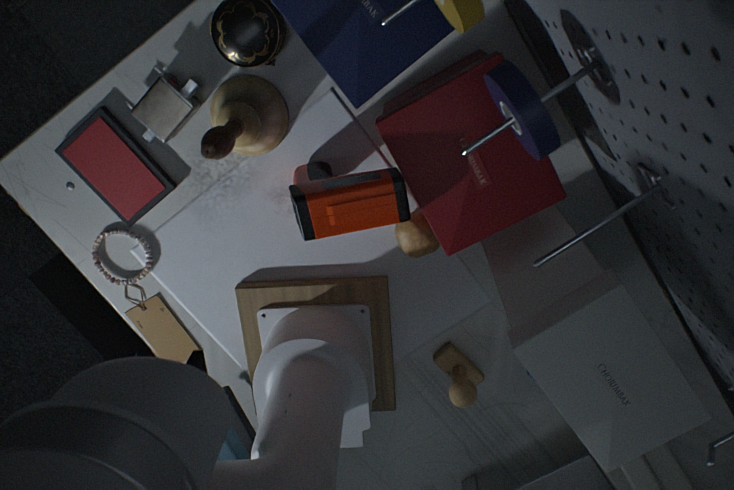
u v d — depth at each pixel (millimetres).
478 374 732
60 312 1778
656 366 463
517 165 530
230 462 508
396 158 532
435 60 614
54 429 185
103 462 180
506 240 631
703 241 410
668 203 433
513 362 743
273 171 664
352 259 699
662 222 504
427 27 491
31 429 186
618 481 727
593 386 472
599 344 458
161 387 231
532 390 757
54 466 172
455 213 549
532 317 479
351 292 698
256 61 575
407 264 699
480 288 707
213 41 571
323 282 699
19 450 177
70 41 1489
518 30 601
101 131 642
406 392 765
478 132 521
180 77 630
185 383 238
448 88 508
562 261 525
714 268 425
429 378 756
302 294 701
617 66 362
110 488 174
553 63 556
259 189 672
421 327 729
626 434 488
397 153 530
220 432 238
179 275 716
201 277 715
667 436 487
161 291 725
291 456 506
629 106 389
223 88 623
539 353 463
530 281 534
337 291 698
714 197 331
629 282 697
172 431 214
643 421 482
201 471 214
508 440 787
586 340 457
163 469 193
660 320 714
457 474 811
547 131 394
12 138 1587
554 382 472
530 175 533
